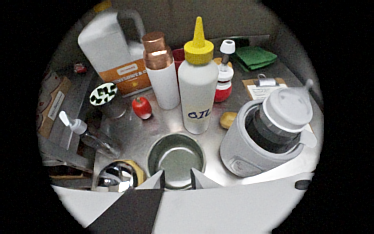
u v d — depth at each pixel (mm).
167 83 315
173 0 381
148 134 361
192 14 430
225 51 265
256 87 414
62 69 481
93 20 262
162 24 445
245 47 509
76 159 285
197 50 169
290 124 126
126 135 366
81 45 270
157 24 442
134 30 445
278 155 153
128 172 258
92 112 784
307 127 318
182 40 511
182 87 219
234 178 279
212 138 337
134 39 389
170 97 359
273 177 269
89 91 389
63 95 361
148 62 268
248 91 408
